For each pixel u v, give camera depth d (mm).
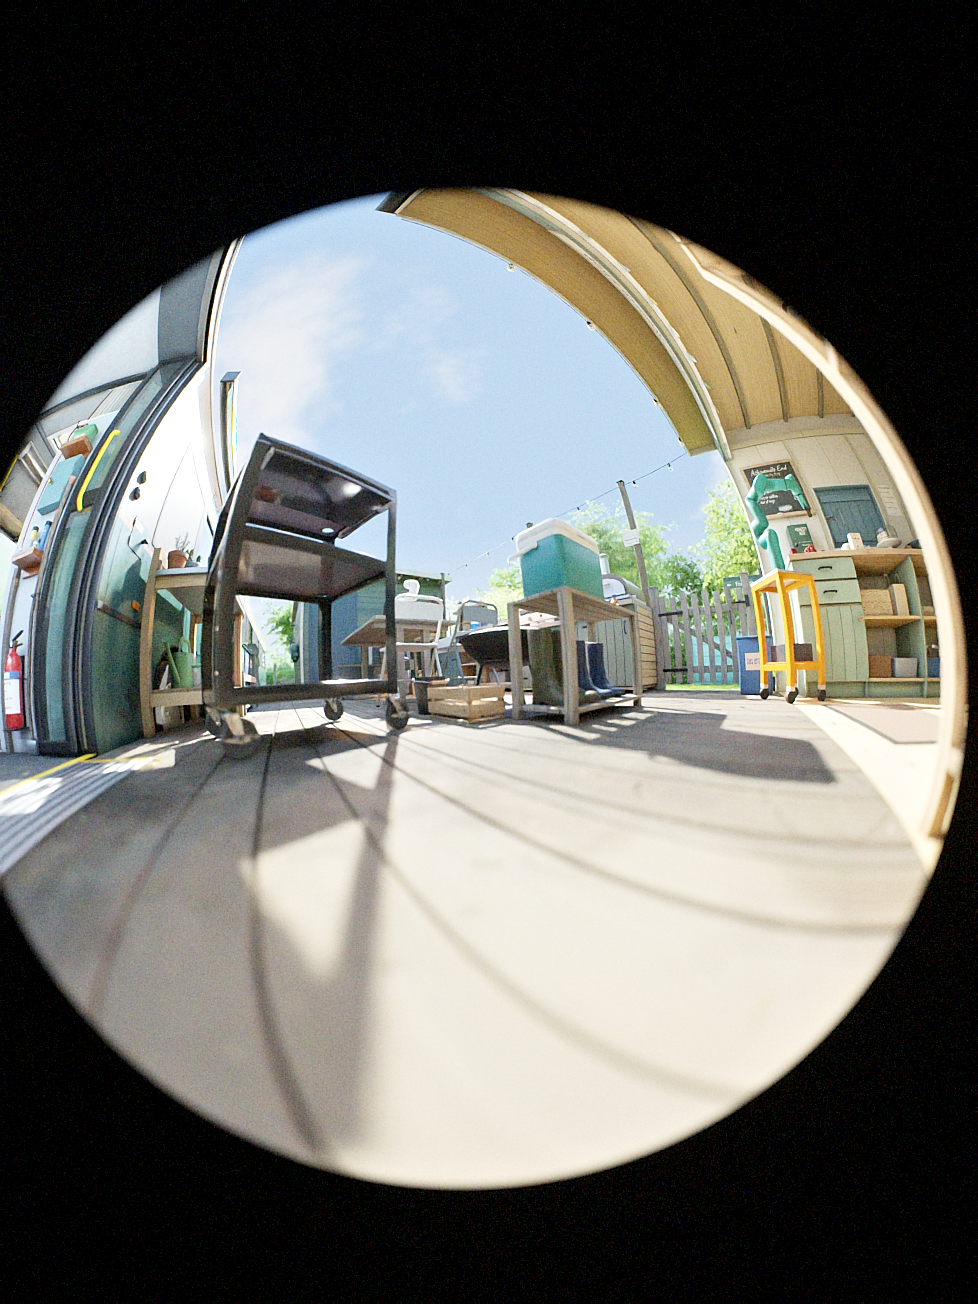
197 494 1141
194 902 130
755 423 827
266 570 909
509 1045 65
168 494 746
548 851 274
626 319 482
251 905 162
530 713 1383
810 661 759
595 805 359
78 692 366
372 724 1279
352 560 921
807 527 816
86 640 390
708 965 75
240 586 996
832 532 667
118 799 242
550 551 1066
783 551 1119
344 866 244
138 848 160
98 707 458
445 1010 93
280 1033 52
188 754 621
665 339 447
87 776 254
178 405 410
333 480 803
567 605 983
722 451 1181
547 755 645
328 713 1402
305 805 389
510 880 225
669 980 80
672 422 1282
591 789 417
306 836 296
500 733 952
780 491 949
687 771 413
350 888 210
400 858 267
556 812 356
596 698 1146
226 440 1187
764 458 943
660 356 689
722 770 375
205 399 605
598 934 141
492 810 382
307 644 4642
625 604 2232
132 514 496
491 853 274
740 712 856
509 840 298
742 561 5484
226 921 128
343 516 1065
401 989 108
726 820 231
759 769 328
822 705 634
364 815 370
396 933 160
